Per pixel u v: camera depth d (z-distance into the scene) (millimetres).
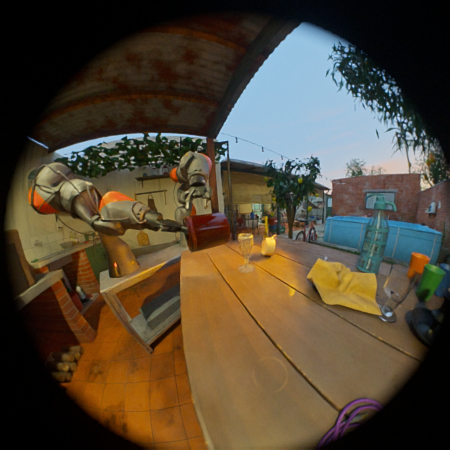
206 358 140
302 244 699
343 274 255
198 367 123
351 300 187
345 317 160
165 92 534
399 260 941
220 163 2616
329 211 7599
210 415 50
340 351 101
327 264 279
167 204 2245
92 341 396
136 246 2079
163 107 734
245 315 239
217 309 265
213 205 1543
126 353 452
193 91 622
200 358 140
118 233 274
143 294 1218
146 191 1972
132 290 1271
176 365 474
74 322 319
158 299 872
